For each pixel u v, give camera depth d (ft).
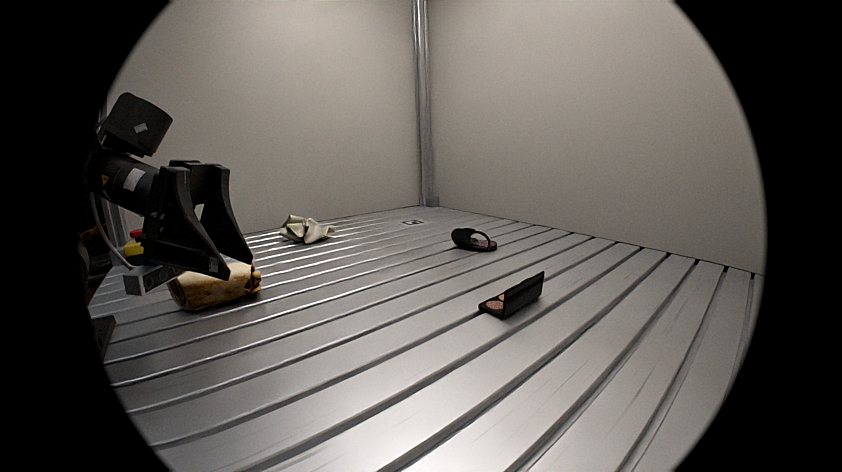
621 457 0.601
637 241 2.021
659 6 1.541
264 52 2.480
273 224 2.858
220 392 0.842
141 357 0.969
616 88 1.922
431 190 3.775
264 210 2.783
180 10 1.982
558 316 1.218
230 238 1.149
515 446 0.668
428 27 3.262
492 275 1.646
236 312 1.321
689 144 1.645
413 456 0.681
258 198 2.729
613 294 1.369
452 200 3.524
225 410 0.776
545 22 2.205
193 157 2.339
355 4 2.848
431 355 1.017
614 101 1.955
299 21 2.585
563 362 0.947
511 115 2.663
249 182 2.653
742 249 1.490
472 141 3.100
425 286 1.565
